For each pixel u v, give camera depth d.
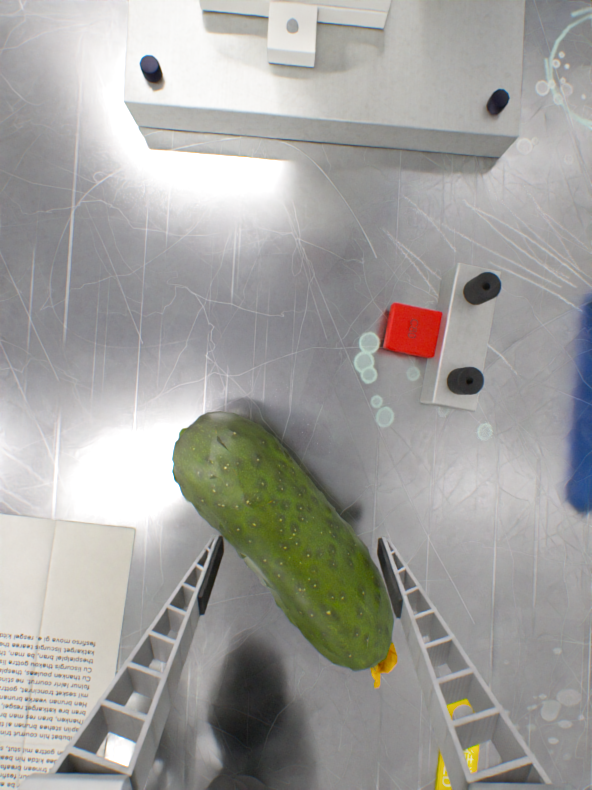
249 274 0.167
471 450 0.171
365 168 0.171
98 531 0.161
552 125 0.176
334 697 0.166
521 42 0.160
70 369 0.163
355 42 0.156
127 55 0.151
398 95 0.157
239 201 0.168
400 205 0.172
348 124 0.158
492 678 0.170
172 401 0.165
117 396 0.163
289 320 0.168
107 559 0.161
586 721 0.172
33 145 0.163
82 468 0.162
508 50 0.160
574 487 0.173
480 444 0.172
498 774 0.072
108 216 0.165
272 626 0.165
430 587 0.169
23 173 0.163
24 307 0.162
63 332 0.163
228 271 0.167
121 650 0.162
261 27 0.154
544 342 0.174
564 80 0.177
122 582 0.162
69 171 0.164
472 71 0.159
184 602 0.123
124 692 0.093
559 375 0.174
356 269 0.170
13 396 0.161
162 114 0.158
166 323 0.165
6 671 0.158
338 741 0.166
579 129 0.177
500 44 0.160
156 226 0.166
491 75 0.159
